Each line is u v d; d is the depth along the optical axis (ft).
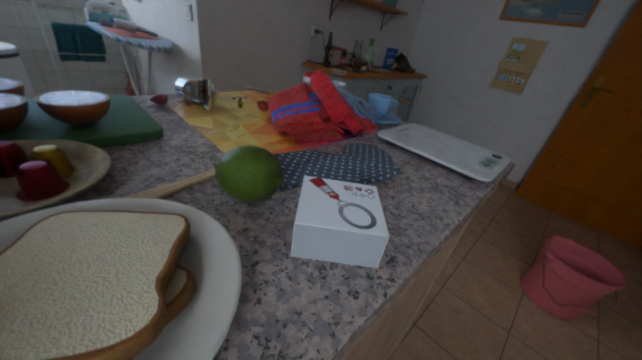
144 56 7.207
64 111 1.044
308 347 0.555
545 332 4.128
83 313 0.444
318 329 0.591
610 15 6.222
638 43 5.728
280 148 1.374
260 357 0.524
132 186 0.927
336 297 0.669
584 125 6.695
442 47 8.923
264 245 0.784
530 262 5.538
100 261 0.534
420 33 9.292
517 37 7.480
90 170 0.913
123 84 8.149
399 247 0.869
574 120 6.775
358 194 0.866
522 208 7.551
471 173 1.355
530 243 6.128
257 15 5.214
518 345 3.867
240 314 0.593
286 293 0.657
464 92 8.831
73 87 7.393
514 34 7.528
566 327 4.270
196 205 0.893
